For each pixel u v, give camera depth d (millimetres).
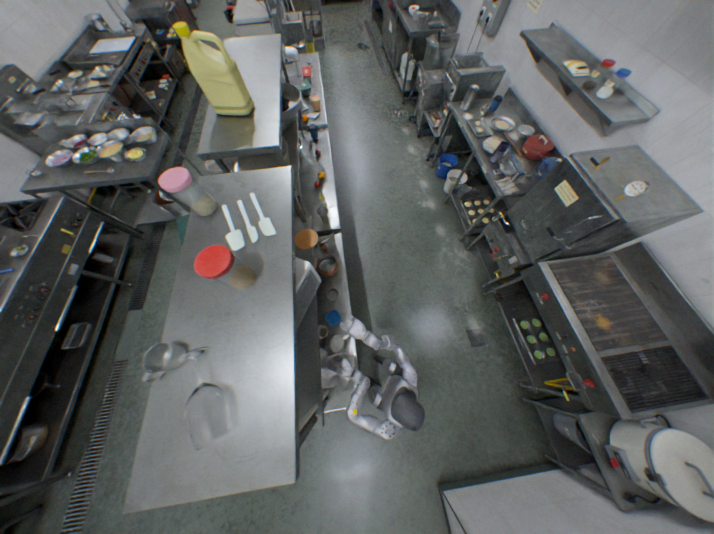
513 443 1784
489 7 2280
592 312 1377
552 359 1825
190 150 3334
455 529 1406
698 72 1125
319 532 1589
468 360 2048
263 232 793
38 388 1859
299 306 915
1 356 1485
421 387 1962
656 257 1374
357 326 958
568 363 1411
